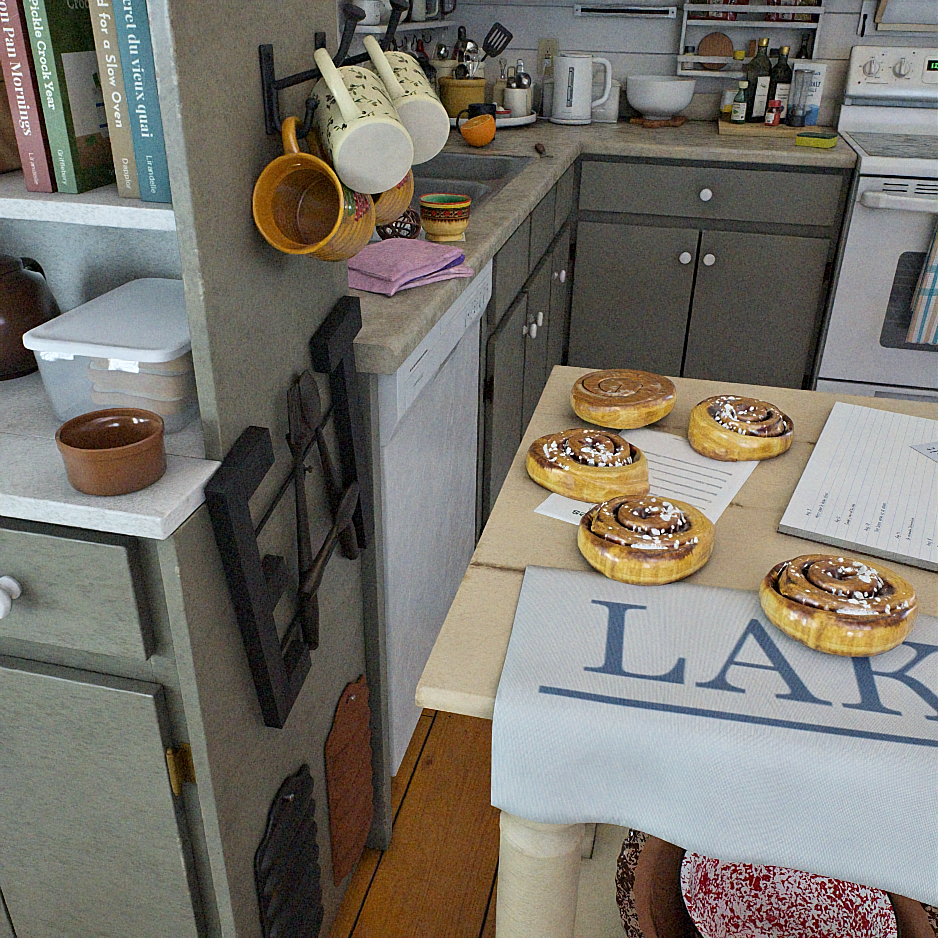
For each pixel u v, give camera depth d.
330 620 1.175
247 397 0.861
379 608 1.319
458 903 1.461
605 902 1.242
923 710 0.572
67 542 0.790
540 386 2.605
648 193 2.768
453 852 1.548
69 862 1.007
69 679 0.873
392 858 1.535
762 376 2.941
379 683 1.377
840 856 0.549
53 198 0.775
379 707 1.400
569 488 0.803
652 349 2.984
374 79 0.844
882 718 0.562
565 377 1.065
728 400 0.938
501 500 0.804
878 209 2.568
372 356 1.129
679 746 0.549
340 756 1.254
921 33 2.957
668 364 2.995
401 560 1.403
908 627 0.612
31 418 0.901
